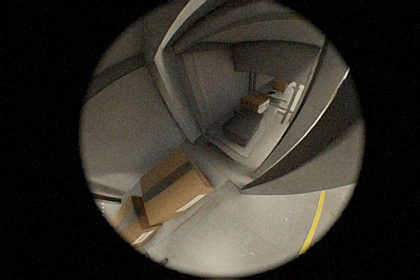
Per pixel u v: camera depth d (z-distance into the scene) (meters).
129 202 0.201
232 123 0.558
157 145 0.489
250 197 0.481
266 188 0.118
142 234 0.135
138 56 0.158
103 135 0.190
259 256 0.193
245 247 0.252
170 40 0.172
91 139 0.140
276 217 0.348
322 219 0.211
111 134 0.225
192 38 0.154
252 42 0.333
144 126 0.370
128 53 0.111
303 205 0.339
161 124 0.455
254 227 0.336
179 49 0.218
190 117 0.613
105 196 0.189
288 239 0.221
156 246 0.222
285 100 0.844
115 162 0.269
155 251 0.192
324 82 0.060
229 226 0.363
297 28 0.092
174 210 0.201
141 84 0.263
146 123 0.373
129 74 0.197
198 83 0.511
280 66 0.340
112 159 0.251
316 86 0.072
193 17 0.087
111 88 0.162
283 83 0.945
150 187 0.249
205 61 0.446
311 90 0.082
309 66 0.226
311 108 0.097
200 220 0.399
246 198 0.481
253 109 0.738
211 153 0.767
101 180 0.194
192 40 0.160
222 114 0.905
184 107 0.531
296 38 0.157
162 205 0.205
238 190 0.528
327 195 0.303
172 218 0.249
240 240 0.289
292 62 0.277
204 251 0.247
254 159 0.676
